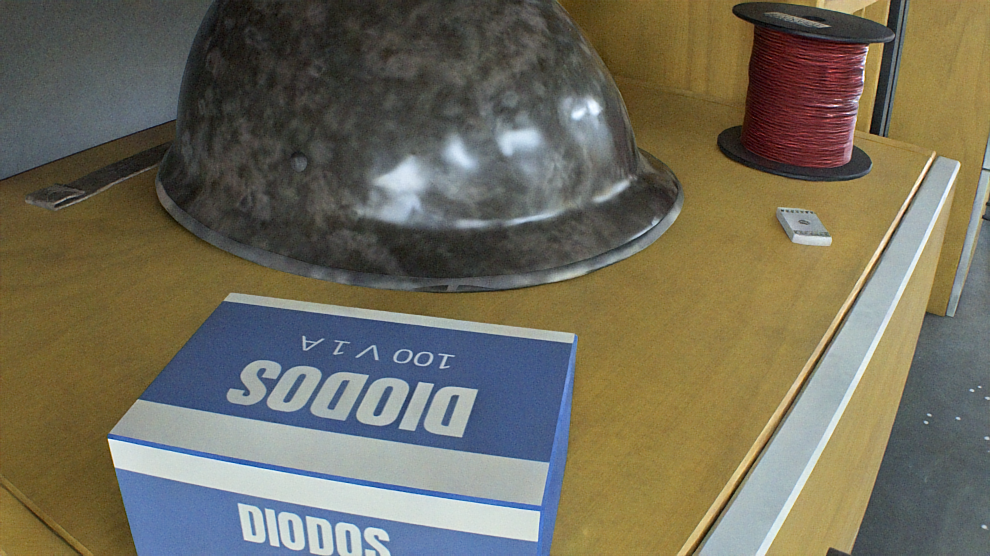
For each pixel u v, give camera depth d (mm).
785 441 290
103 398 291
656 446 283
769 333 349
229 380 225
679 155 533
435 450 205
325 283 372
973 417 1408
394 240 377
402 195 375
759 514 257
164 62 893
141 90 878
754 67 522
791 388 315
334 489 196
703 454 280
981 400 1454
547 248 381
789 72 498
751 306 368
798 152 514
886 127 939
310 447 203
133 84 867
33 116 777
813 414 304
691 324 353
